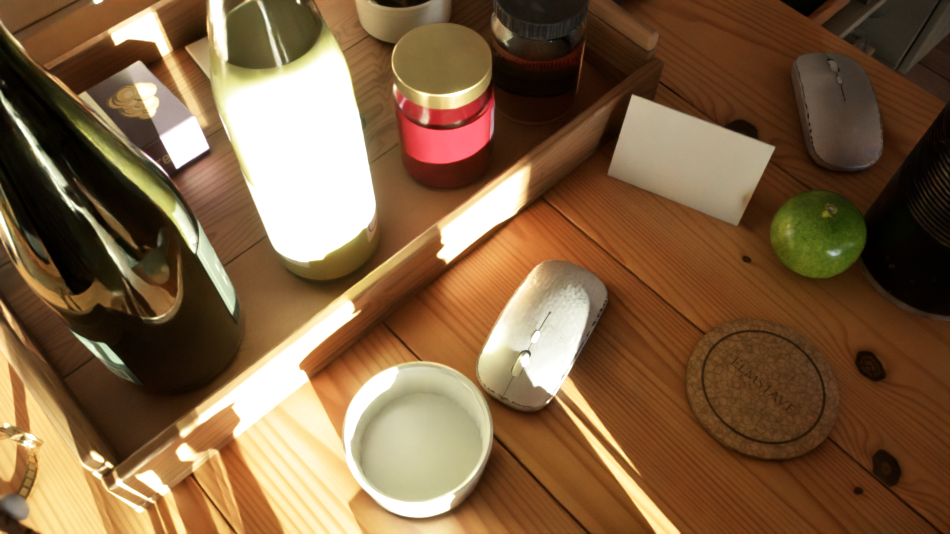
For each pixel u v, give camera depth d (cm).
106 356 44.4
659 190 58.0
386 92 62.3
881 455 48.5
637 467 48.1
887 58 155.3
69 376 50.3
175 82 62.9
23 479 47.3
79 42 63.8
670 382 50.9
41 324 52.1
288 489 47.5
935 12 143.7
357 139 44.7
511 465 48.2
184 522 46.5
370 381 46.3
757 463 48.3
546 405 49.8
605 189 58.6
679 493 47.3
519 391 48.8
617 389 50.7
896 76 64.3
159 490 46.6
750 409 49.4
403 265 49.8
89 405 49.3
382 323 53.1
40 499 47.1
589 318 51.1
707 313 53.4
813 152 59.1
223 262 54.5
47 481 47.7
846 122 59.1
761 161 53.0
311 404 50.2
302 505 47.0
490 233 56.2
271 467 48.1
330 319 47.7
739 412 49.3
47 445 48.8
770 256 55.7
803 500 47.1
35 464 46.9
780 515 46.7
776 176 59.2
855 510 46.8
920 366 51.5
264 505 47.0
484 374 49.6
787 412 49.3
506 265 55.3
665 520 46.5
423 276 52.9
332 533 46.2
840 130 58.9
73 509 46.9
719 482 47.7
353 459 44.7
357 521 46.5
